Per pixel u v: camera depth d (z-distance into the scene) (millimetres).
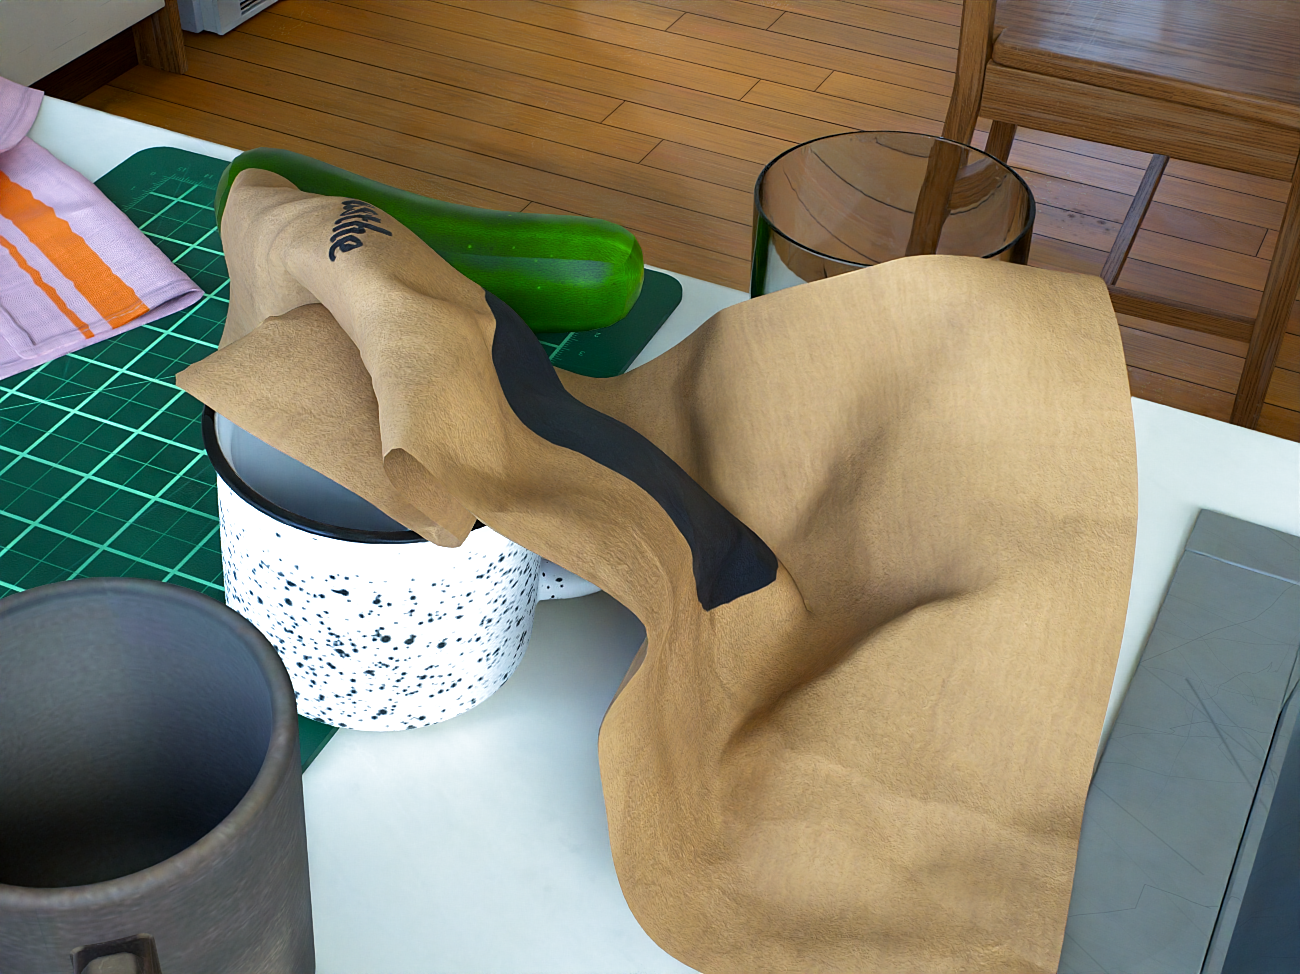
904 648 472
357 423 446
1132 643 512
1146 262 2395
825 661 485
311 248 459
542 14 2965
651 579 396
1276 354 1930
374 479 435
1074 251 2414
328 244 452
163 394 591
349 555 428
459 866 446
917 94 2764
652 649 388
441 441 380
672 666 445
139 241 650
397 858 447
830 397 528
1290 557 536
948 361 501
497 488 389
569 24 2937
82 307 626
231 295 593
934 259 506
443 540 420
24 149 710
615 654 505
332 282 444
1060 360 497
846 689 468
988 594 471
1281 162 1809
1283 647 506
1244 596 523
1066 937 428
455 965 423
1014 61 1859
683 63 2833
